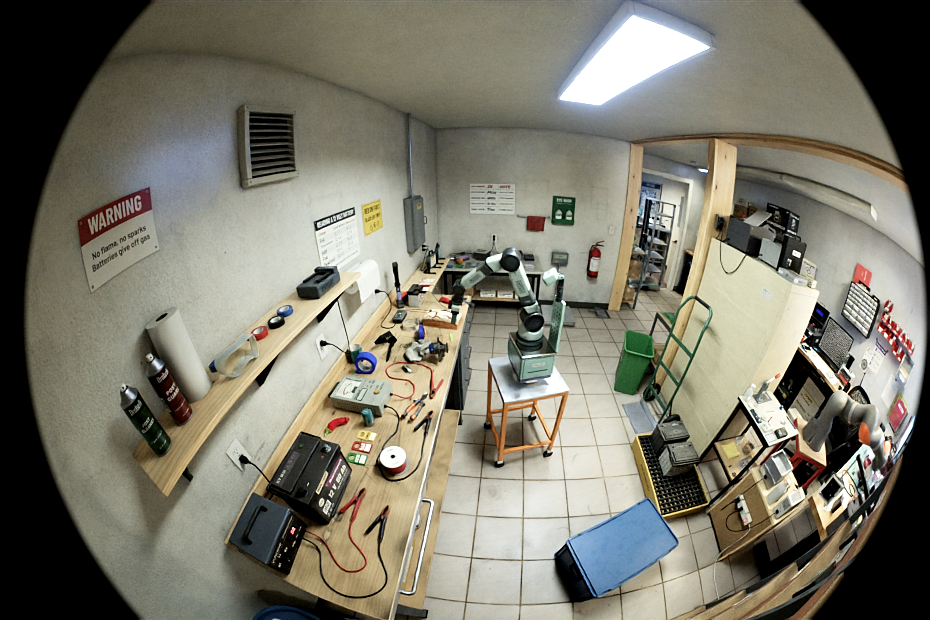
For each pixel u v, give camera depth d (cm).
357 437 107.5
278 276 95.2
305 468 74.1
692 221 400.2
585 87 107.9
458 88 140.7
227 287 68.8
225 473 59.7
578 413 230.8
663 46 45.0
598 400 242.7
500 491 170.3
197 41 19.1
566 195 329.4
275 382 94.1
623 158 293.8
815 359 135.5
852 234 83.3
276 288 94.5
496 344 326.2
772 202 224.6
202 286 58.0
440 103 178.2
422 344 160.7
